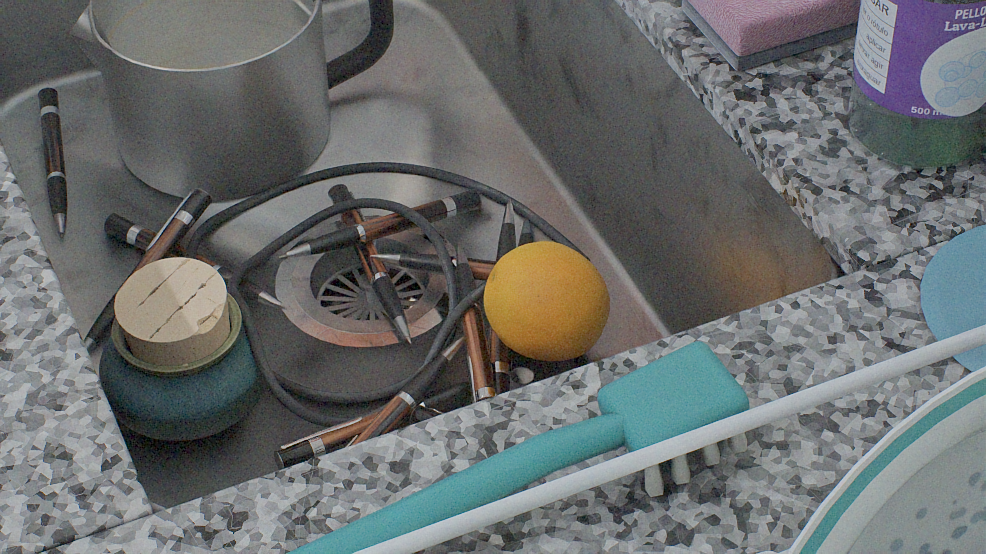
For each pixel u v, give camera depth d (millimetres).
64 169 1201
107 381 1032
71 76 1278
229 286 1084
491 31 1241
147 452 1042
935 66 867
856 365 823
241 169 1170
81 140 1234
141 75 1125
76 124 1246
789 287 953
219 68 1114
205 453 1041
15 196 914
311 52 1158
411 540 610
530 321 1025
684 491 775
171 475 1030
